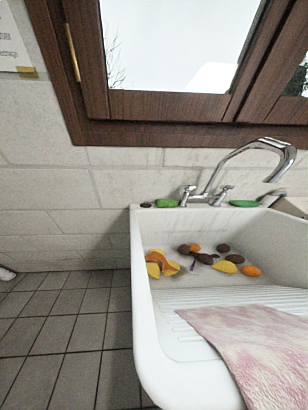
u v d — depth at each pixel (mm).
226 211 455
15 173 382
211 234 569
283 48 213
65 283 932
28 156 346
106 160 365
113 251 813
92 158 359
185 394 89
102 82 238
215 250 597
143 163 377
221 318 181
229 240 612
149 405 470
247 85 251
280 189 481
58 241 689
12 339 639
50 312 754
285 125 313
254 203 480
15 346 615
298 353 106
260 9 202
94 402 475
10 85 245
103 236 673
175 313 215
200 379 95
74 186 427
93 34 199
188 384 93
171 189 456
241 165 397
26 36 206
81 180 411
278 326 155
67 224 580
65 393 493
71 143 327
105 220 571
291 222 382
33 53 219
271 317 183
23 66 227
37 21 192
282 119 297
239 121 289
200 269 490
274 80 247
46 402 474
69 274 1008
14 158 348
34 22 193
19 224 564
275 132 333
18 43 209
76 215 537
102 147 338
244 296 295
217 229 540
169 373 98
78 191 443
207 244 632
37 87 249
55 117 286
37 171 380
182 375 98
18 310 762
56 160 358
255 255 494
